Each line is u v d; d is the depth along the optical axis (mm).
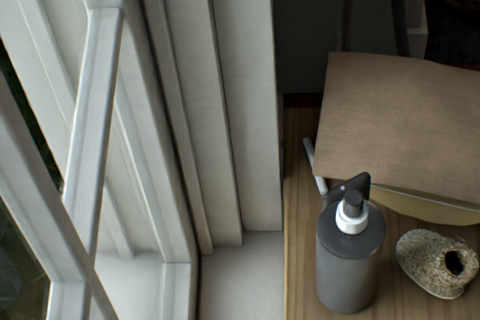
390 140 997
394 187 1041
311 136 1115
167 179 938
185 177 1009
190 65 854
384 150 998
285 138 1117
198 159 998
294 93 2064
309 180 1082
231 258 1174
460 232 1032
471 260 951
